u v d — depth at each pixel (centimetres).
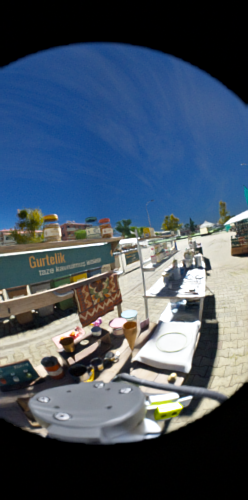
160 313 190.0
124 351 53.3
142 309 225.0
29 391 20.0
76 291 57.9
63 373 36.5
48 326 200.7
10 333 157.2
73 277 314.9
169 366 30.5
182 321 115.3
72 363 45.7
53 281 272.0
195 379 37.0
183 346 38.2
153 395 7.4
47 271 60.0
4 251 39.9
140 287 363.9
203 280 105.5
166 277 133.6
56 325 205.2
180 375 23.6
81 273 330.3
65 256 68.8
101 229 86.4
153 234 132.0
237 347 35.3
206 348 68.7
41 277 57.1
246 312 69.4
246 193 284.0
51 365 40.5
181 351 35.8
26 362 31.5
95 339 55.0
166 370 30.3
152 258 124.9
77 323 211.1
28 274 52.8
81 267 75.0
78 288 59.3
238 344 37.7
